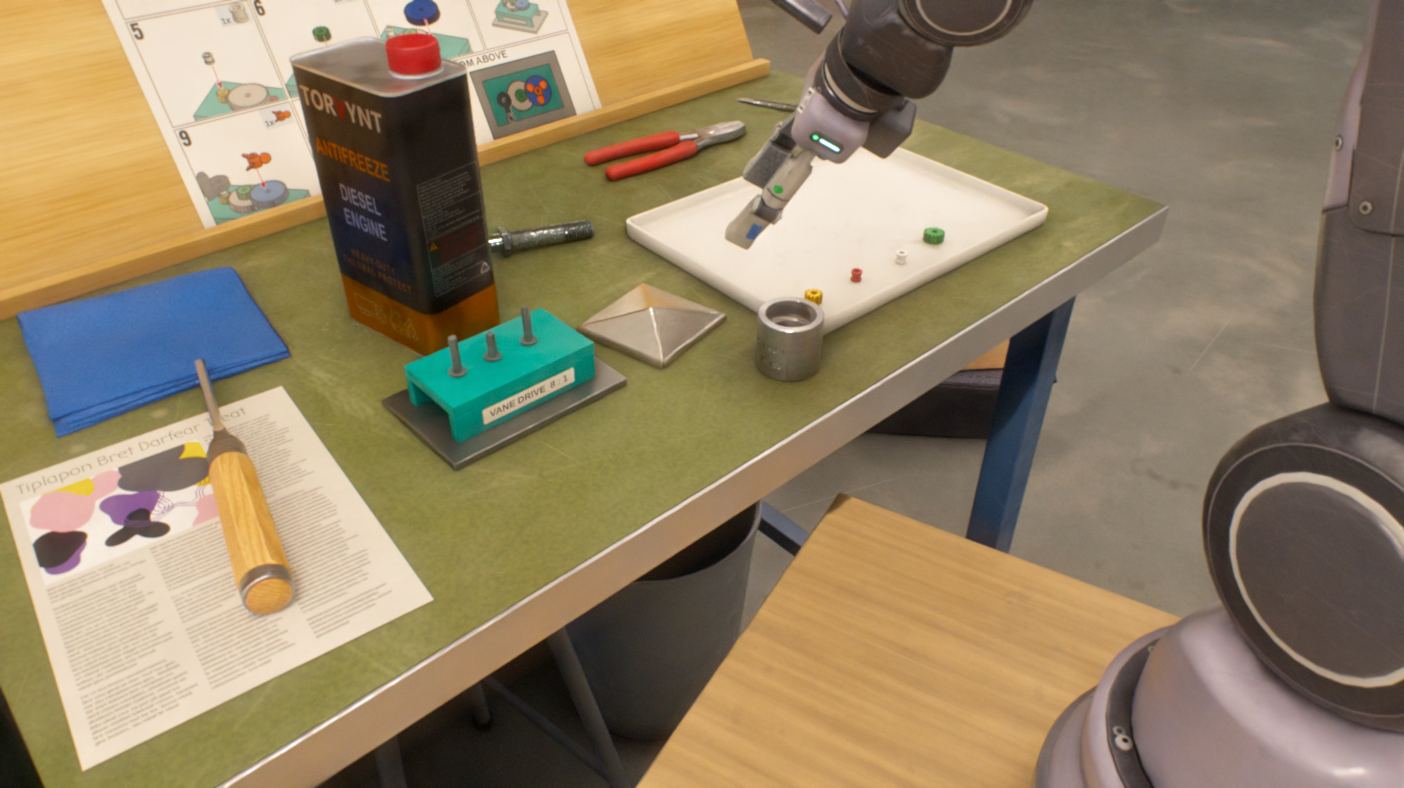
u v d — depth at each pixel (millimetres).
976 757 632
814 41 4050
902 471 1931
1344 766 303
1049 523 1819
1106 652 699
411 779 1399
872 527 797
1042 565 1735
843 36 465
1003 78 3715
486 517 582
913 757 632
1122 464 1953
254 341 714
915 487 1895
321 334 735
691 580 1226
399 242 660
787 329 669
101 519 577
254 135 867
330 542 564
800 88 1155
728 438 642
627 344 715
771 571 1719
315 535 568
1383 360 273
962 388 1912
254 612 515
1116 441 2010
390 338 729
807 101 511
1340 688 297
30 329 709
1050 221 890
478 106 991
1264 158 3143
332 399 672
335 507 587
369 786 1390
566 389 670
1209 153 3171
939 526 1811
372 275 703
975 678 681
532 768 1414
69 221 787
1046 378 1033
